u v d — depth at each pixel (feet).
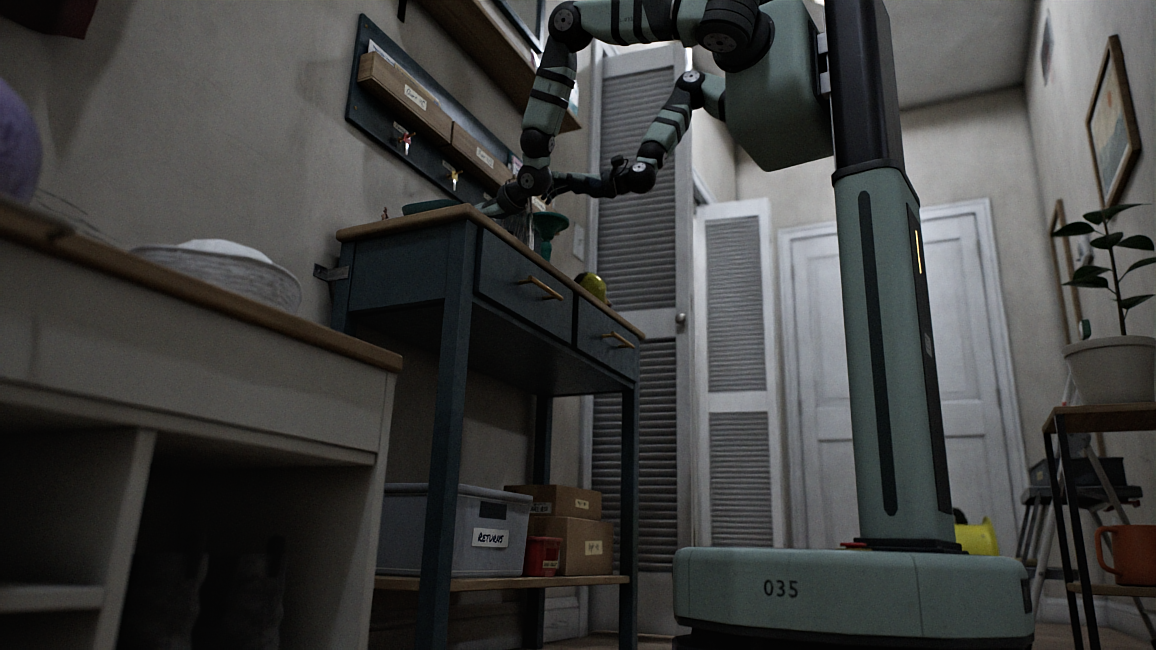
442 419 3.941
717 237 12.780
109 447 2.254
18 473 2.427
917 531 3.407
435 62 5.928
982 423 12.222
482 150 6.116
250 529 3.295
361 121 4.998
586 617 7.270
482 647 5.635
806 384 13.644
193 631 2.716
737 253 12.574
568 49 4.639
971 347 12.637
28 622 2.197
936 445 3.691
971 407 12.356
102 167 3.410
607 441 7.841
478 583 4.036
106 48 3.483
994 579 3.169
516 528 4.604
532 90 4.710
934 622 3.006
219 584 2.693
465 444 5.780
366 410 3.053
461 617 5.446
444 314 4.131
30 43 3.180
